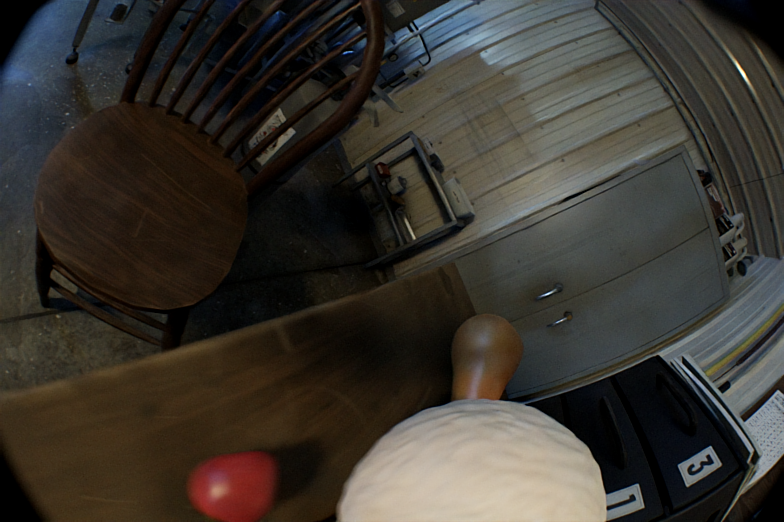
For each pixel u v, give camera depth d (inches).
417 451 2.50
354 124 71.75
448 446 2.41
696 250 26.29
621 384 9.81
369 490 2.25
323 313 5.14
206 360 2.83
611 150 44.65
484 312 44.47
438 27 58.17
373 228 71.51
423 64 56.61
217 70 13.60
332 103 24.08
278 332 4.06
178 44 10.21
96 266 7.83
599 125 45.02
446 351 9.35
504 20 49.83
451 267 14.30
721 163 28.21
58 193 6.08
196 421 2.32
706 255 25.16
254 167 26.61
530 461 2.02
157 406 1.99
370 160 59.84
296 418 3.58
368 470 2.60
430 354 8.22
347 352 5.24
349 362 5.15
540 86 49.41
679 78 28.82
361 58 46.69
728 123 19.98
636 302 32.55
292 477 2.94
